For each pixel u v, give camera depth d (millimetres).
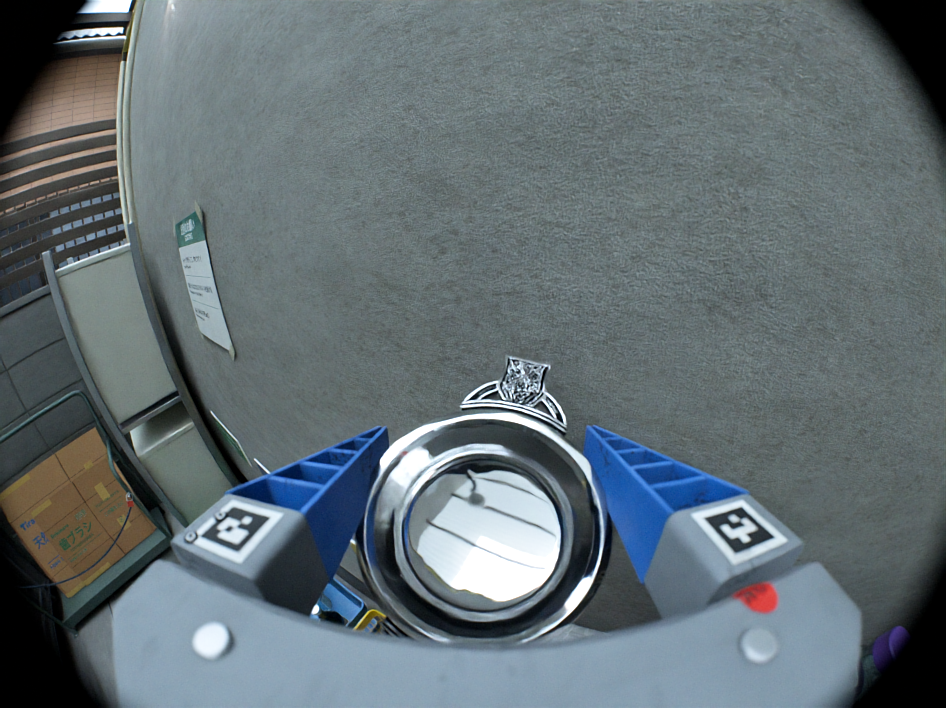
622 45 69
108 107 803
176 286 467
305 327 228
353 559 556
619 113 83
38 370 402
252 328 289
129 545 633
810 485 91
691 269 95
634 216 98
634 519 71
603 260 110
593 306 120
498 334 147
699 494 68
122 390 533
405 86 111
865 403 66
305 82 132
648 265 103
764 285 82
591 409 139
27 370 351
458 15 85
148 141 352
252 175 190
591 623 237
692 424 117
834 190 52
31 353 368
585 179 100
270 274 226
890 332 52
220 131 192
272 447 452
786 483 99
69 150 336
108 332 478
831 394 76
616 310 116
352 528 81
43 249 367
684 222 90
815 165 53
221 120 186
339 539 72
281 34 120
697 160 78
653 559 57
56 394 486
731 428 108
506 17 79
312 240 182
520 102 96
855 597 75
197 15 142
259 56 136
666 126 77
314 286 200
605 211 102
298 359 256
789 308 79
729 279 89
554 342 135
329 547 66
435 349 169
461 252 137
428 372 179
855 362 66
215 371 486
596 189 100
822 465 85
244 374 371
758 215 74
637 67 71
